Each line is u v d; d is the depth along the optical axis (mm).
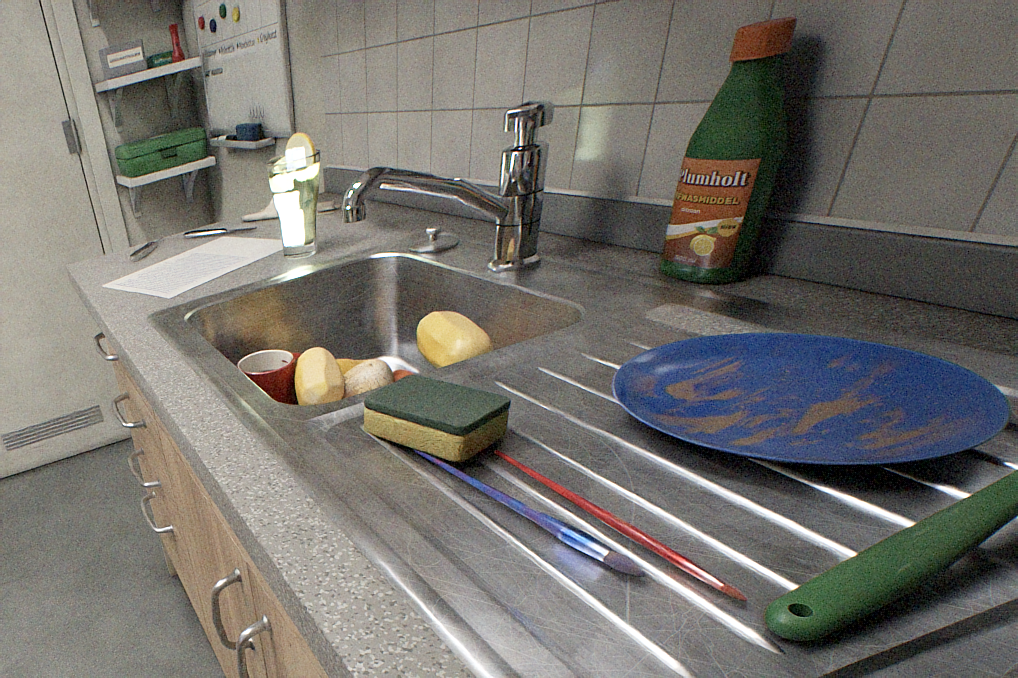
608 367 558
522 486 448
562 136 807
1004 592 310
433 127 1026
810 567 345
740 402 464
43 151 2011
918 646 293
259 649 831
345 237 1069
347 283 960
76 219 2138
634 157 728
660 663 317
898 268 535
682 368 510
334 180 1354
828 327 524
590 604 355
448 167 1023
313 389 813
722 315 577
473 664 332
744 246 608
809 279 598
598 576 370
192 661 1570
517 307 741
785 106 555
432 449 491
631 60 696
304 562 428
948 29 471
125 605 1791
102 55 1790
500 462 479
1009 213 472
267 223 1277
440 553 404
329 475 502
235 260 1093
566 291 693
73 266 1334
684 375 503
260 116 1613
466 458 479
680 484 419
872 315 529
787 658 306
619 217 761
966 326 489
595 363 568
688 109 657
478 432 474
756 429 435
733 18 595
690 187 619
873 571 311
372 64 1121
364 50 1130
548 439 490
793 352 491
